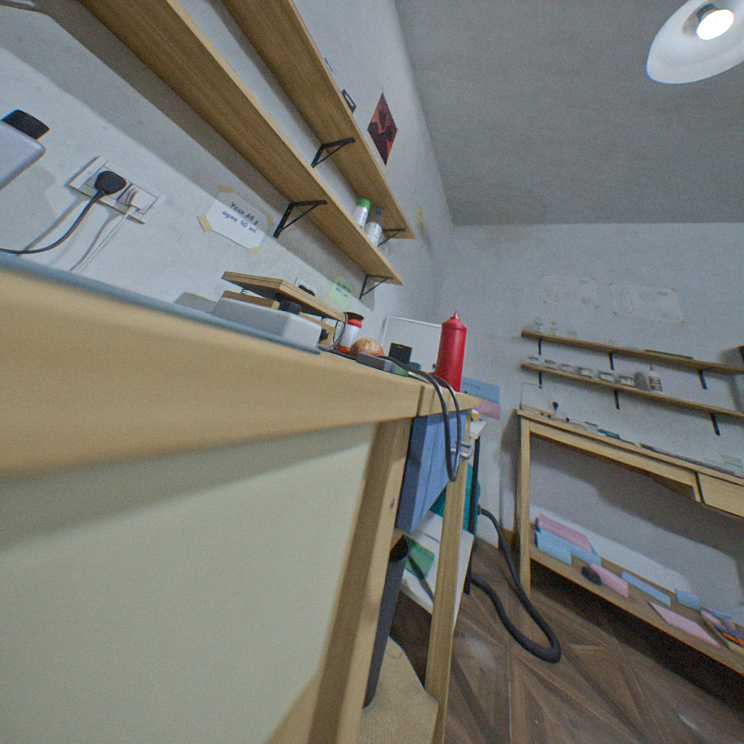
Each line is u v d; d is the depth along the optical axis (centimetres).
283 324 22.0
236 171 68.4
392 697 60.1
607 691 94.6
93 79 44.6
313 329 24.8
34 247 39.6
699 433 167.2
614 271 233.2
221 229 65.2
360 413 14.5
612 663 107.0
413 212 194.9
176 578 7.2
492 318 255.0
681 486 134.2
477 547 148.7
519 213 279.5
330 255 105.8
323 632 13.5
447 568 72.3
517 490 182.4
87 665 5.7
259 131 58.6
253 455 9.3
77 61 42.9
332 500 13.8
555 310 236.3
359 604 21.7
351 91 115.4
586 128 183.9
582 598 142.1
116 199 47.5
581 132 187.3
